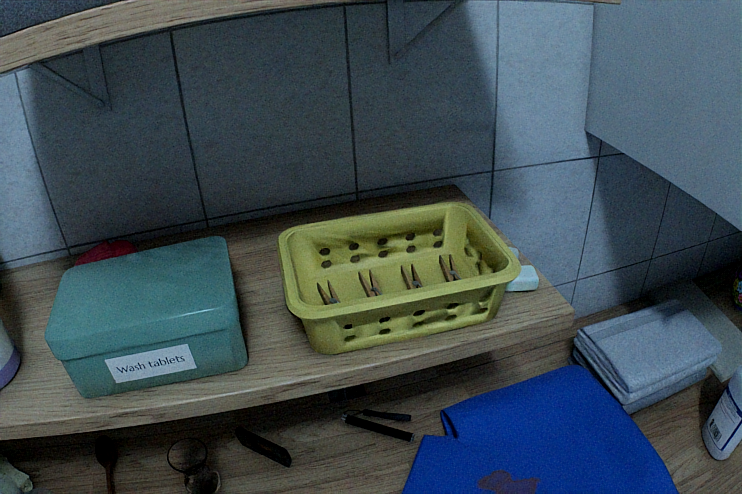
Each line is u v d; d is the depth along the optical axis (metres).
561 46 0.638
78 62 0.485
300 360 0.431
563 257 0.849
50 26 0.223
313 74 0.577
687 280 0.997
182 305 0.383
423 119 0.646
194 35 0.513
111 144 0.548
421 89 0.623
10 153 0.508
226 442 0.743
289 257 0.460
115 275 0.422
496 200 0.745
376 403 0.807
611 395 0.709
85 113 0.518
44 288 0.536
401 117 0.636
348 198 0.677
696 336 0.731
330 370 0.420
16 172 0.522
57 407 0.378
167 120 0.555
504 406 0.715
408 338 0.445
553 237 0.817
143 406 0.385
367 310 0.400
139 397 0.394
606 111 0.657
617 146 0.652
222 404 0.403
